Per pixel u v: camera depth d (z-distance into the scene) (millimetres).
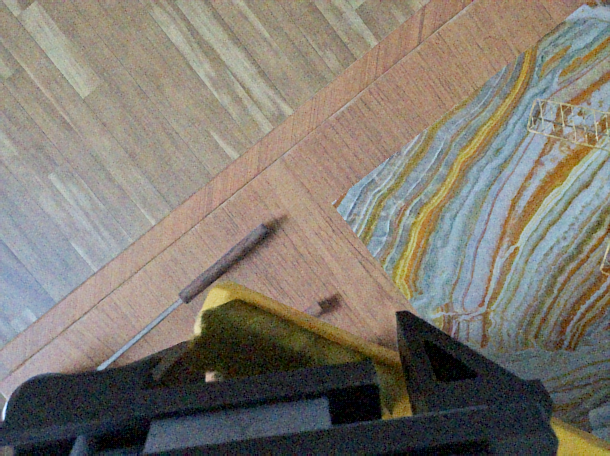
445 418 100
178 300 447
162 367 141
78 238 1226
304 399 111
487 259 449
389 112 441
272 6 1160
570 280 449
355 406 113
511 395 132
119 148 1202
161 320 449
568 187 441
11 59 1189
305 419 107
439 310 455
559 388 459
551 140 438
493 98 436
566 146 438
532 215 444
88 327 469
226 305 162
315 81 1173
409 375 157
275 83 1176
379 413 115
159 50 1177
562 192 442
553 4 429
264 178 450
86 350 471
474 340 457
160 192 1209
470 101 436
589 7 426
